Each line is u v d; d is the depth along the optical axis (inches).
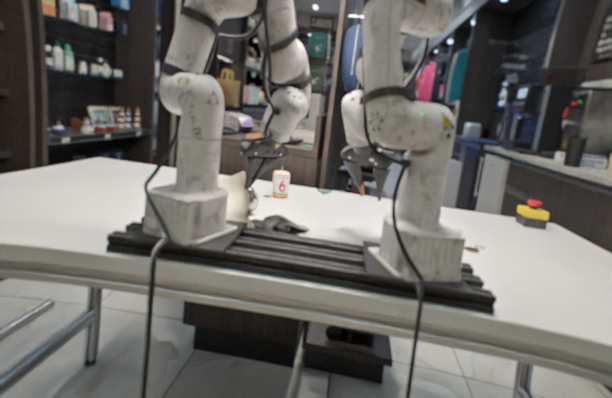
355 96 34.88
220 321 70.71
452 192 166.81
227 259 28.98
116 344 71.37
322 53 127.05
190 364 68.19
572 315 29.50
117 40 132.90
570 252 44.87
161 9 171.05
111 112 128.18
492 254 40.31
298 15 337.15
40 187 43.54
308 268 28.29
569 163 95.06
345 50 62.72
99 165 57.34
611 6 129.45
